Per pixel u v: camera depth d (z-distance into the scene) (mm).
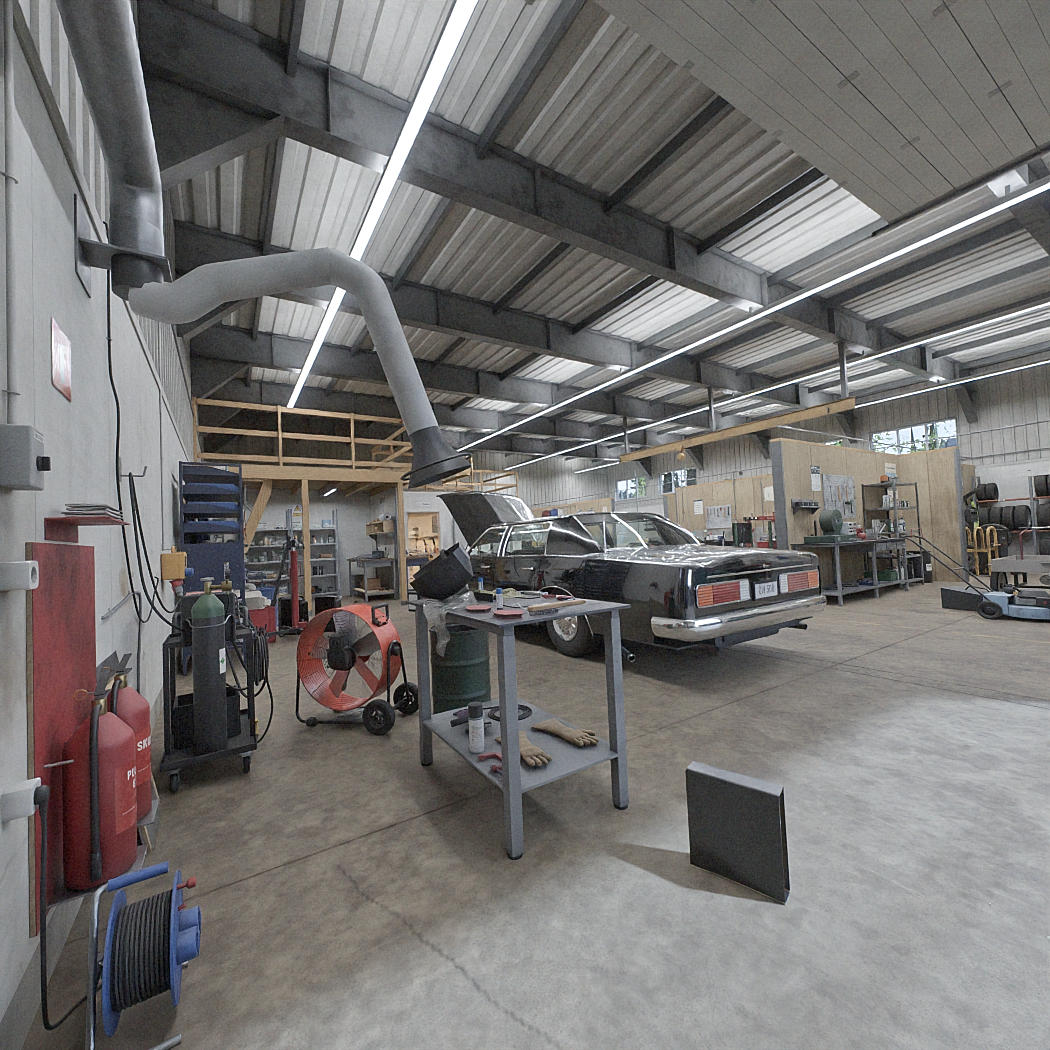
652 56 3840
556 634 4677
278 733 2944
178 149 3278
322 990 1210
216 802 2154
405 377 2039
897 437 13565
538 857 1681
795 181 5235
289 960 1303
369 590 10465
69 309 1568
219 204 5237
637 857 1657
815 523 7320
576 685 3639
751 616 3548
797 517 7425
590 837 1780
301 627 6064
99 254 1735
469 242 6112
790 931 1323
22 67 1230
